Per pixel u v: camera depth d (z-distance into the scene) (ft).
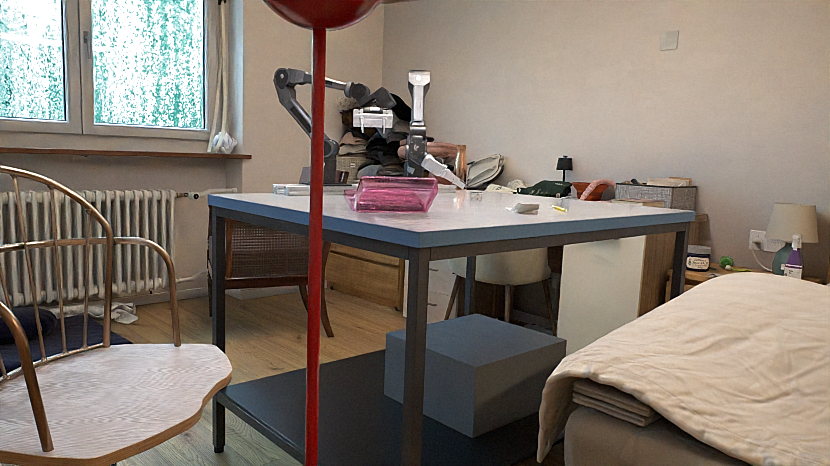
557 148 11.795
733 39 9.396
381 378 7.094
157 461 6.507
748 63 9.263
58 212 10.927
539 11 11.909
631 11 10.555
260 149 13.373
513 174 12.597
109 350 4.801
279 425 5.789
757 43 9.158
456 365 5.781
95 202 11.435
